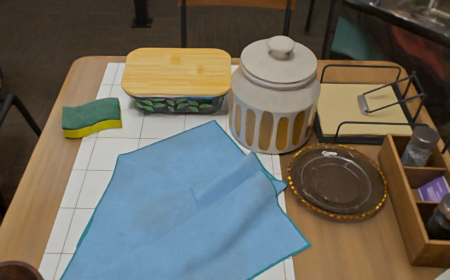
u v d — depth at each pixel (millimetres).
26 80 2154
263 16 2647
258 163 728
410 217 620
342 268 609
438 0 1300
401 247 634
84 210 675
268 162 753
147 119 831
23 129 1895
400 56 1142
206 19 2614
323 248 632
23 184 715
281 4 1322
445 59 1057
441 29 1068
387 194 705
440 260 597
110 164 746
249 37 2468
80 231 647
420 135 664
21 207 680
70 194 698
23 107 1491
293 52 717
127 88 785
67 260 612
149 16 2635
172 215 652
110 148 774
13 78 2165
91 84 913
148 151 767
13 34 2469
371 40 1184
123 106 859
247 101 706
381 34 1152
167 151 768
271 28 2544
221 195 693
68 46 2383
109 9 2695
